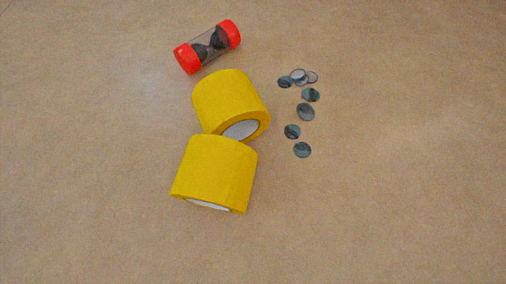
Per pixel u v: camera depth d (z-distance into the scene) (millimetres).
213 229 408
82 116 515
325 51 588
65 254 394
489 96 520
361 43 598
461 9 648
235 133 459
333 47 593
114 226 413
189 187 314
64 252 396
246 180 346
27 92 546
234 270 380
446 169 448
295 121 500
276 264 382
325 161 459
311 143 477
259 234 403
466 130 484
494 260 380
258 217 415
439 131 484
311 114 497
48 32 635
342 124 495
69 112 520
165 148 477
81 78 562
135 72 568
